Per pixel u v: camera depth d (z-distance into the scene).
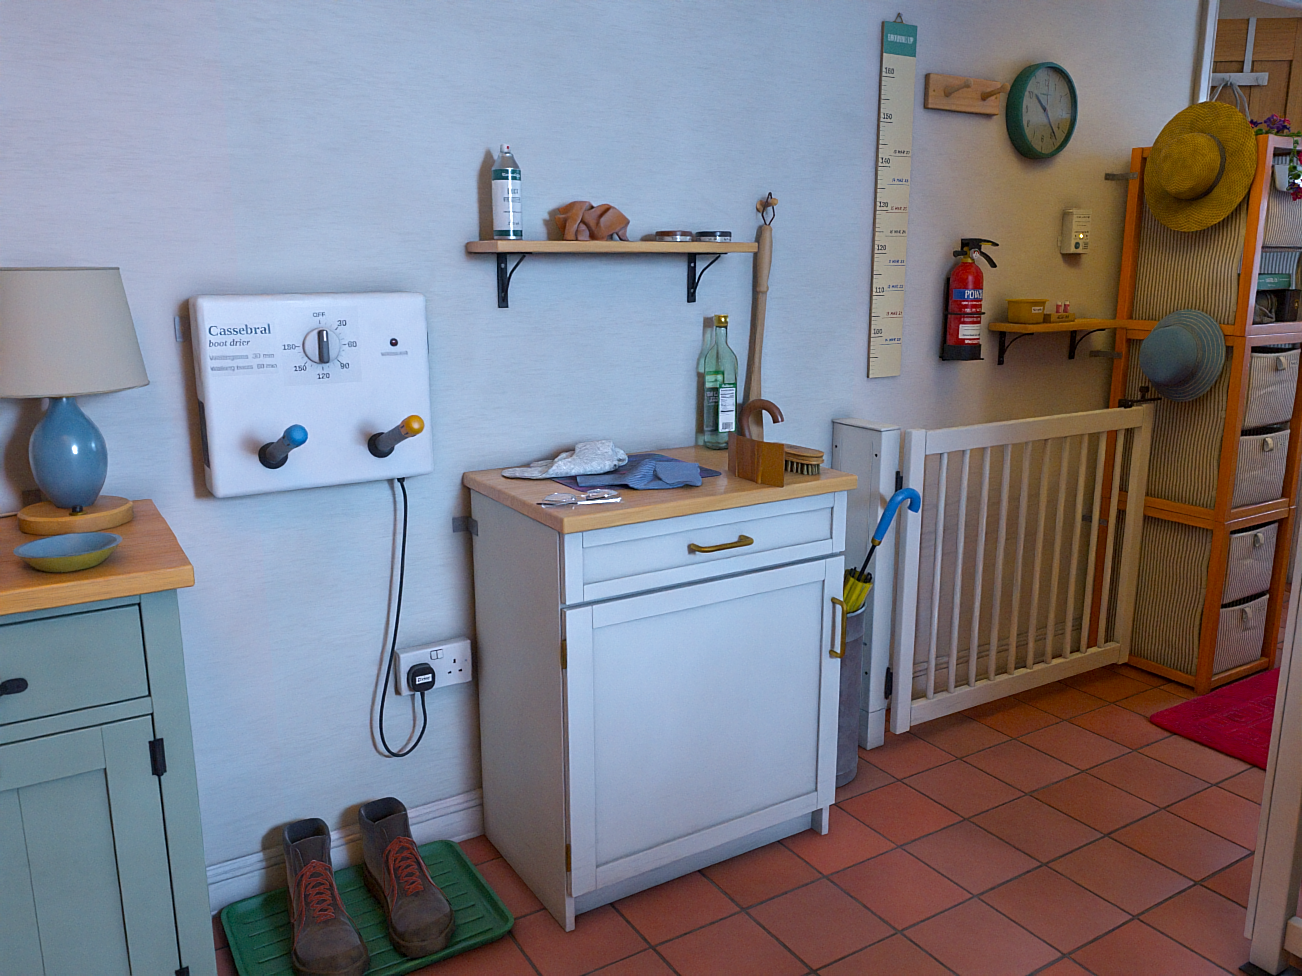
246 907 1.902
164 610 1.348
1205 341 2.685
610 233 1.957
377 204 1.833
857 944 1.817
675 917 1.893
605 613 1.745
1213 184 2.620
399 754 1.998
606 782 1.821
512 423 2.050
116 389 1.463
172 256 1.676
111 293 1.470
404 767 2.061
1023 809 2.261
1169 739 2.588
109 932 1.391
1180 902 1.934
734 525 1.869
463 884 1.986
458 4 1.845
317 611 1.910
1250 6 3.801
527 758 1.912
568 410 2.111
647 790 1.873
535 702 1.850
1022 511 2.618
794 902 1.936
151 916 1.409
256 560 1.834
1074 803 2.285
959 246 2.619
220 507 1.786
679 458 2.141
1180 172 2.623
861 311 2.484
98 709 1.328
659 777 1.883
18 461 1.613
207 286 1.711
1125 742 2.573
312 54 1.732
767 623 1.954
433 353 1.938
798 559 1.983
